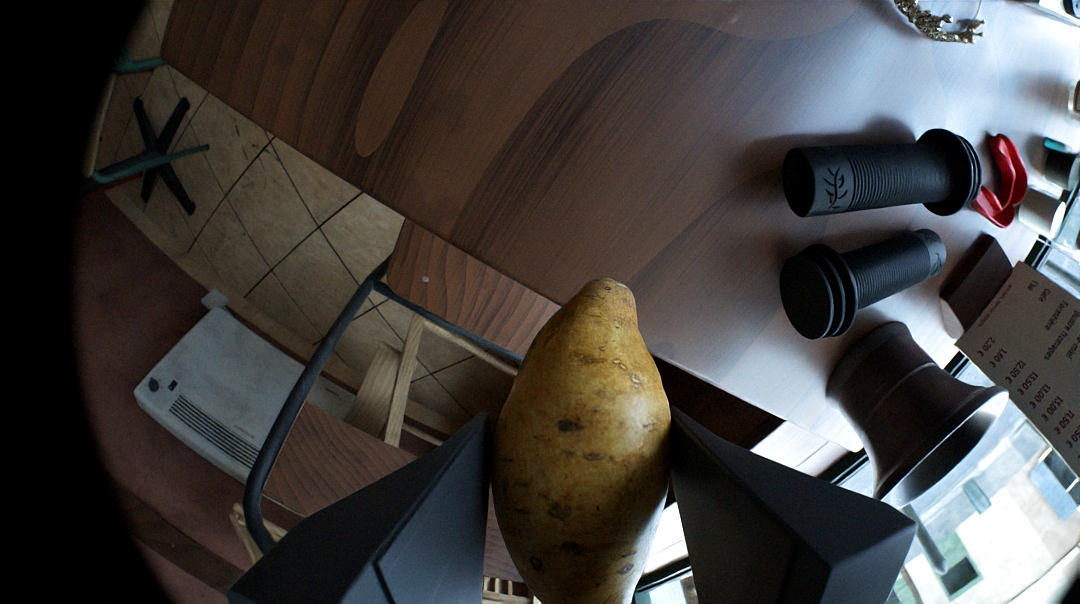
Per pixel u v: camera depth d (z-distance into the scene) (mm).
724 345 210
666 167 154
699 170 157
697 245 175
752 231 175
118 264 444
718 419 768
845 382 233
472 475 81
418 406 1174
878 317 223
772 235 178
